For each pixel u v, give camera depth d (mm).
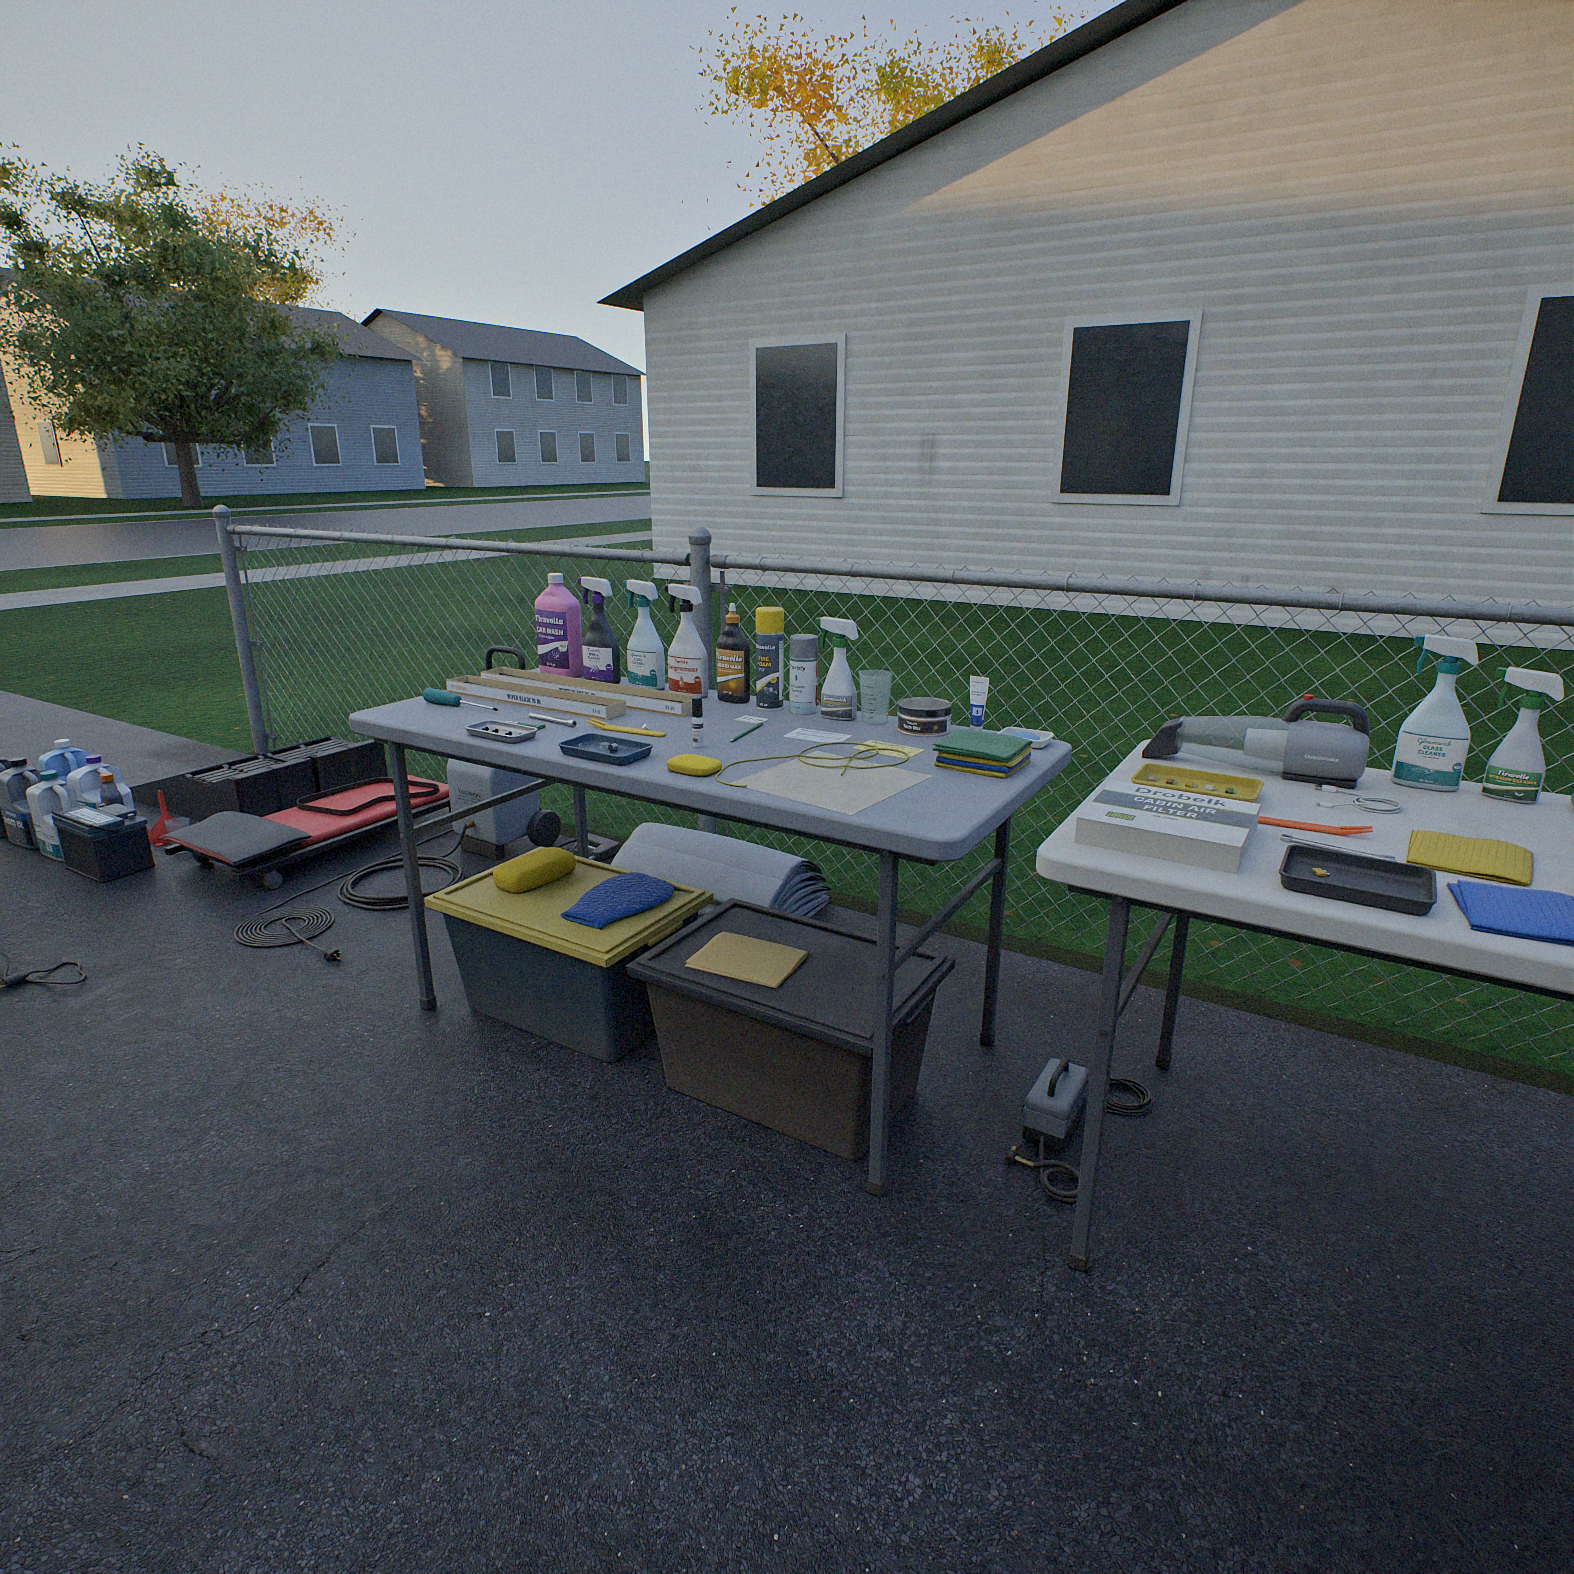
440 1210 1799
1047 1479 1327
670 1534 1259
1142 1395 1446
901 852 1579
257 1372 1481
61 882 3177
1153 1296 1616
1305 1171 1899
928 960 2061
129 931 2851
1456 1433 1390
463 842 3420
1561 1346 1526
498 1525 1270
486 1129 2015
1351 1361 1501
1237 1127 2023
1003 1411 1422
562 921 2232
